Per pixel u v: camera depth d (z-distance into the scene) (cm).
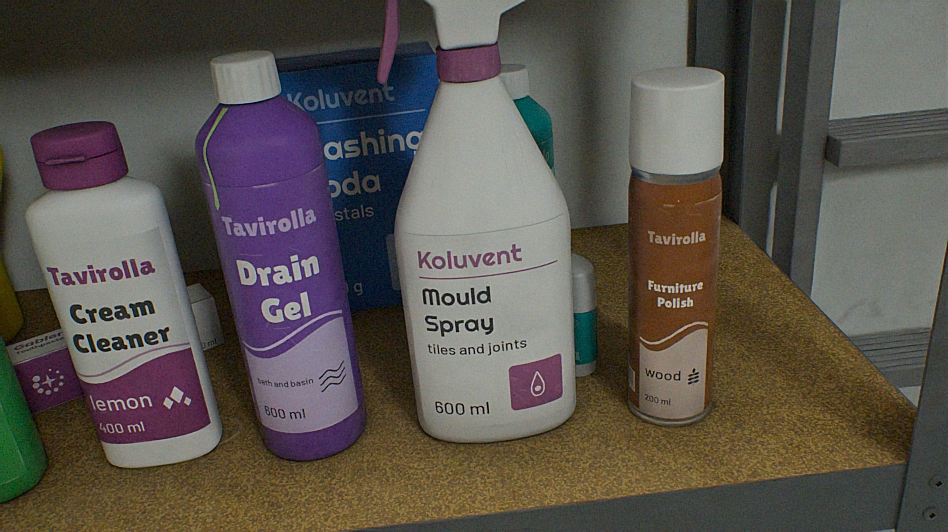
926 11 72.2
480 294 44.9
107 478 49.8
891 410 49.0
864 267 82.9
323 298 45.6
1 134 70.9
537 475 46.6
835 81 74.4
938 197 80.1
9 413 47.2
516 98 61.3
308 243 44.0
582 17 70.3
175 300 46.6
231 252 43.8
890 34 72.9
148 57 69.1
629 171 76.6
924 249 82.5
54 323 69.0
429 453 49.2
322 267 45.1
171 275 46.1
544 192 43.9
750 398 51.3
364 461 49.1
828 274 82.9
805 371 53.3
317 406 47.7
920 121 68.8
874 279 83.5
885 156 67.1
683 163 42.2
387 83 58.9
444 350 46.6
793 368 53.7
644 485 45.1
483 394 47.7
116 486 49.1
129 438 49.1
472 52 40.5
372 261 64.5
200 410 49.6
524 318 45.9
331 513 45.3
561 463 47.4
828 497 45.4
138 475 49.8
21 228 74.6
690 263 44.7
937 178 79.2
